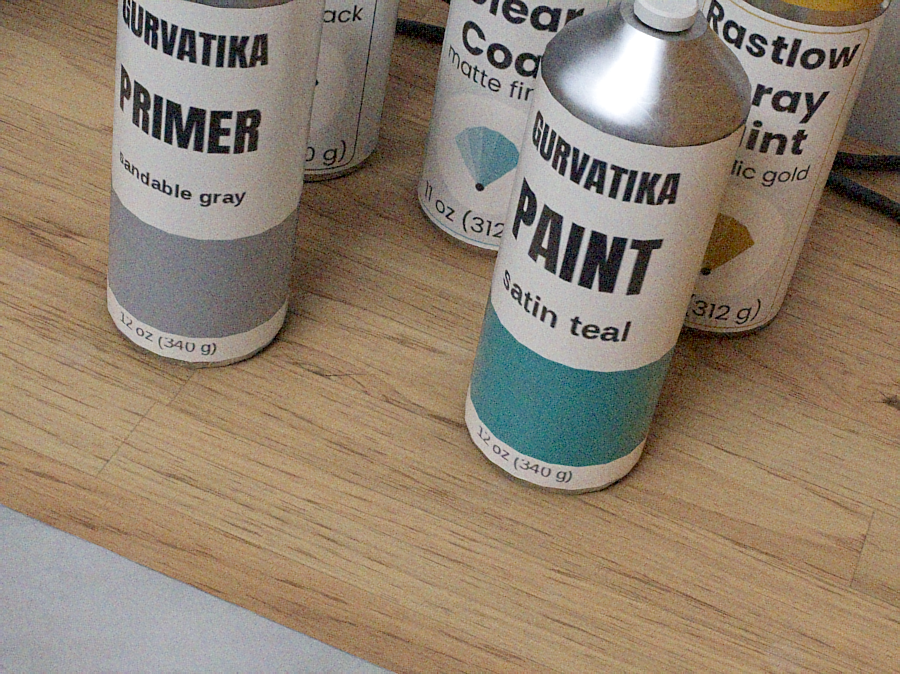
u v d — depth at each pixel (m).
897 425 0.712
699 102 0.556
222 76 0.589
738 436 0.694
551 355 0.614
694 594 0.633
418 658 0.595
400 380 0.688
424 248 0.746
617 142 0.555
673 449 0.683
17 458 0.630
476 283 0.735
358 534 0.629
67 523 0.613
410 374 0.691
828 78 0.652
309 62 0.609
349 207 0.758
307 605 0.603
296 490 0.639
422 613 0.608
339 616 0.602
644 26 0.556
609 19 0.562
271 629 0.506
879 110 0.861
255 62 0.589
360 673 0.500
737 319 0.725
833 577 0.648
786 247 0.708
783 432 0.699
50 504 0.618
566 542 0.641
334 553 0.621
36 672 0.484
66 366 0.666
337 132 0.751
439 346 0.704
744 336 0.736
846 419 0.710
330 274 0.725
